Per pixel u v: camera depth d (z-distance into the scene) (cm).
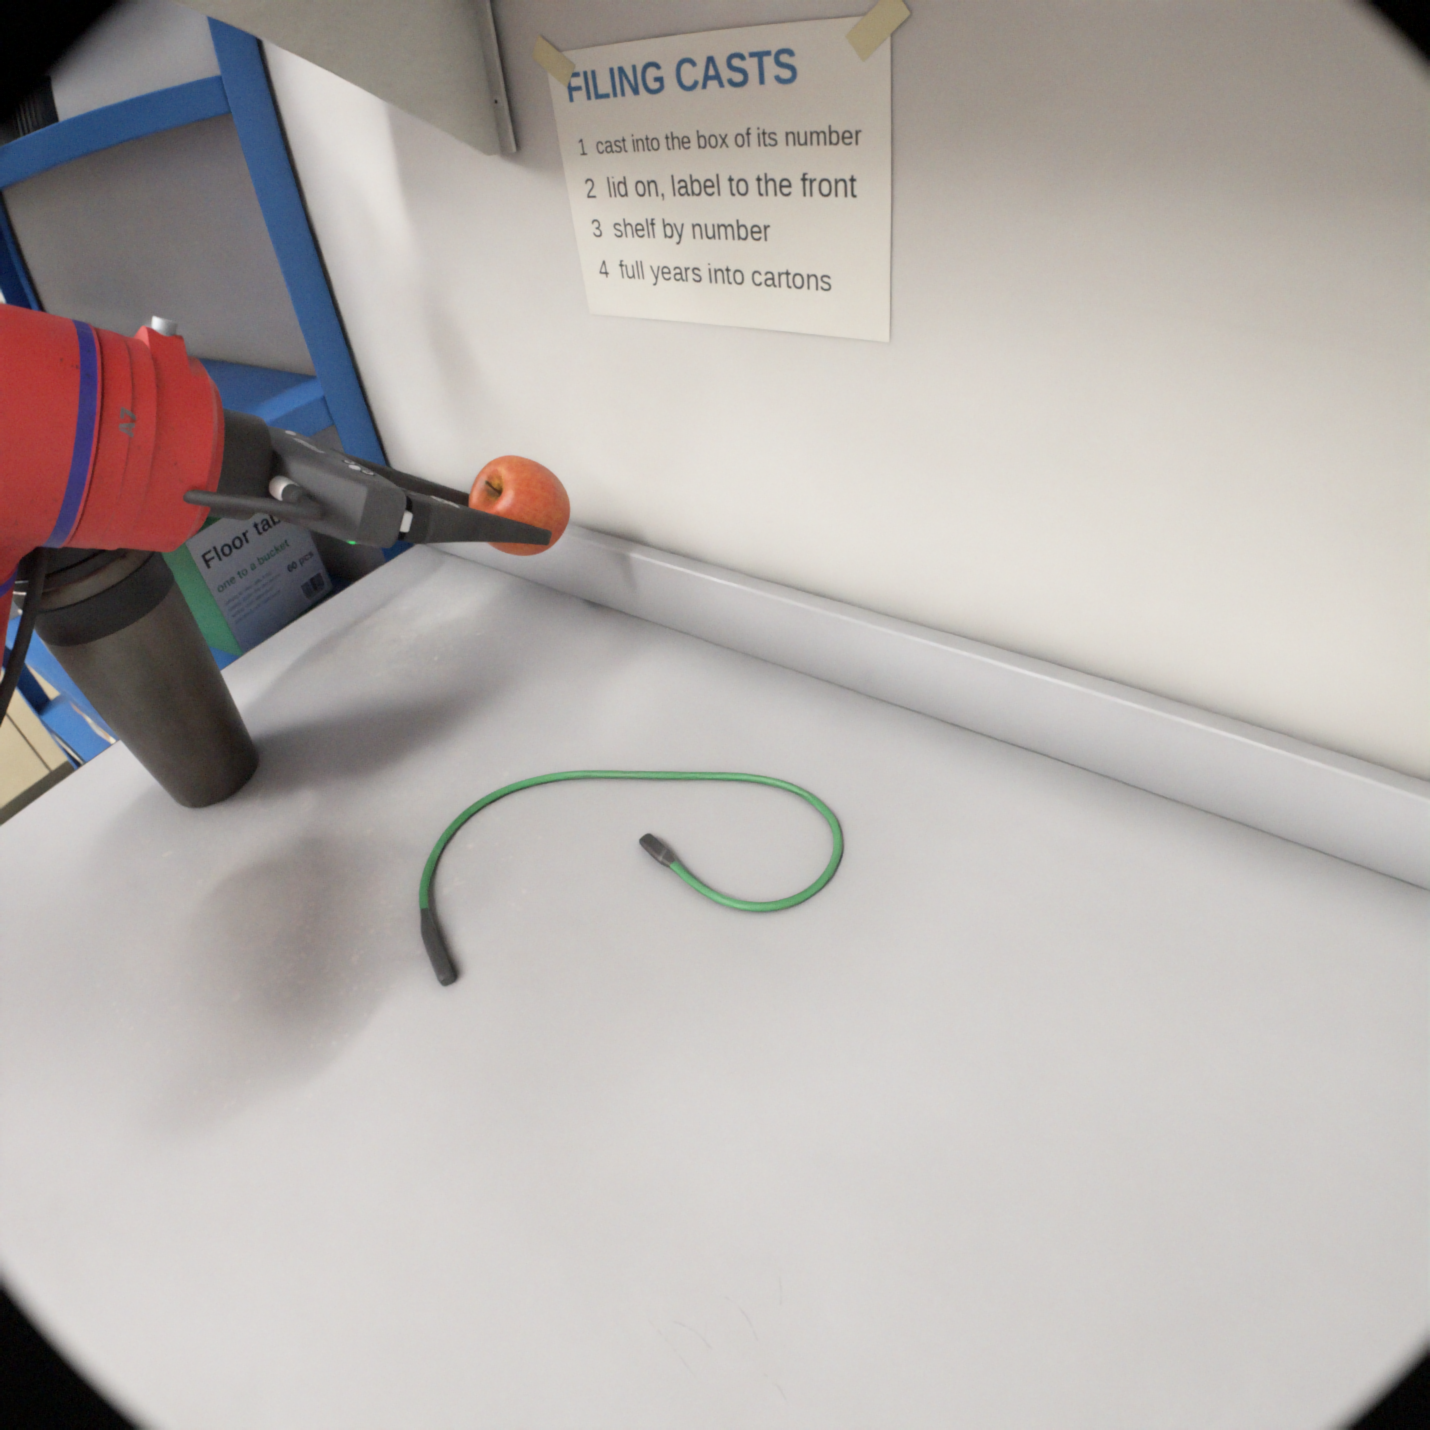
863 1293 29.7
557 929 43.3
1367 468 33.1
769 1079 36.5
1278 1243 29.2
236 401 68.2
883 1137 34.2
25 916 45.5
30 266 96.0
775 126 38.2
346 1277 30.8
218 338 78.8
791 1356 28.2
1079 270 35.1
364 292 62.3
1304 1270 28.2
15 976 42.2
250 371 74.9
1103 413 38.3
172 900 46.1
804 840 46.7
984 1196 32.0
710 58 37.7
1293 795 42.2
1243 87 27.4
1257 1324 27.1
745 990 39.9
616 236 47.0
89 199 77.4
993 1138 33.8
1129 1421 25.3
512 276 53.2
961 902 42.9
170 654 45.3
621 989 40.4
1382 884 41.2
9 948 43.7
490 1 41.5
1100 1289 28.9
